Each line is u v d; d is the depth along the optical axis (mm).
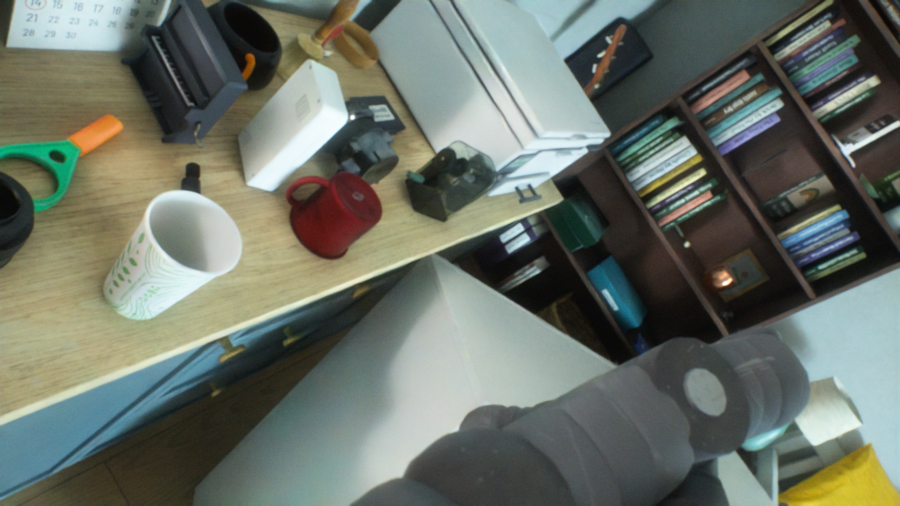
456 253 1512
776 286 2266
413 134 1087
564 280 2650
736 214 2277
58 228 513
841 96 1843
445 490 63
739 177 2042
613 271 2384
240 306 612
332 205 695
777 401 90
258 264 659
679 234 2338
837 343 2237
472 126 1055
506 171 1084
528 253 2702
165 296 491
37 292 474
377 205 743
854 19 1955
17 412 427
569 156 1219
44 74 580
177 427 1325
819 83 1862
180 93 628
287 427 1126
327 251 736
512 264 2743
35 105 556
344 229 708
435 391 873
